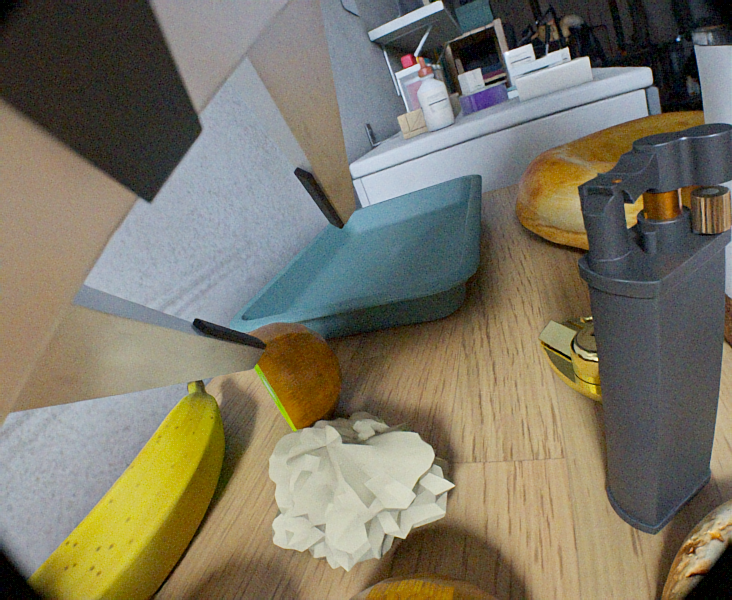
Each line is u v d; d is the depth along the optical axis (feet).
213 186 1.053
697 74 10.729
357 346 0.790
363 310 0.772
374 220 1.507
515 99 1.750
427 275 0.941
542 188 0.816
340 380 0.583
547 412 0.472
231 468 0.595
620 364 0.253
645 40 13.954
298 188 1.458
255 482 0.549
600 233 0.221
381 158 1.699
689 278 0.220
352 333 0.829
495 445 0.459
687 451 0.278
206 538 0.482
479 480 0.425
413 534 0.395
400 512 0.369
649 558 0.283
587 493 0.361
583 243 0.712
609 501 0.342
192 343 0.292
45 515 0.535
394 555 0.381
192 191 0.980
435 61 5.353
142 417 0.739
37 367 0.182
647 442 0.263
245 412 0.724
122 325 0.222
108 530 0.399
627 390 0.257
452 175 1.646
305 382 0.519
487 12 6.564
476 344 0.651
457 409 0.536
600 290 0.243
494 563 0.338
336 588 0.369
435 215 1.373
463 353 0.642
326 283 1.160
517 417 0.484
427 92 1.611
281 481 0.422
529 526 0.356
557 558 0.319
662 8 10.638
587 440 0.414
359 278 1.095
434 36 3.686
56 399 0.201
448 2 14.336
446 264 0.958
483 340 0.653
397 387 0.627
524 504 0.379
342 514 0.366
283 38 0.220
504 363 0.583
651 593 0.256
